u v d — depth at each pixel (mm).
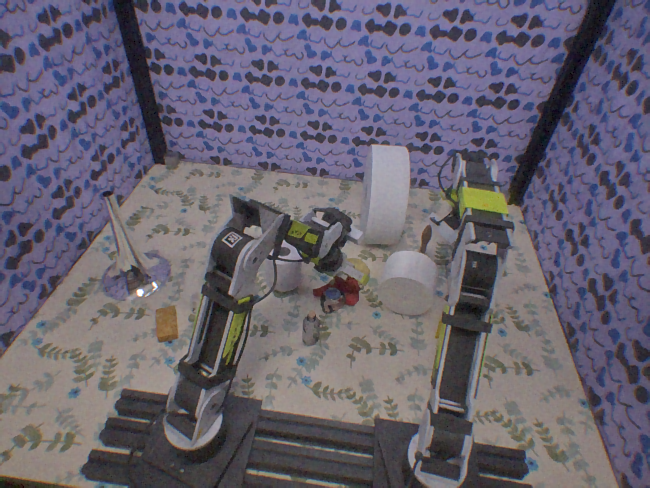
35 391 883
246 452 768
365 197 1240
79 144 1112
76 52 1057
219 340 690
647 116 861
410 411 887
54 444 809
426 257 1044
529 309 1103
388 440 780
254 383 916
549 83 1195
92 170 1178
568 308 1051
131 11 1198
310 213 870
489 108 1266
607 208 946
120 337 985
